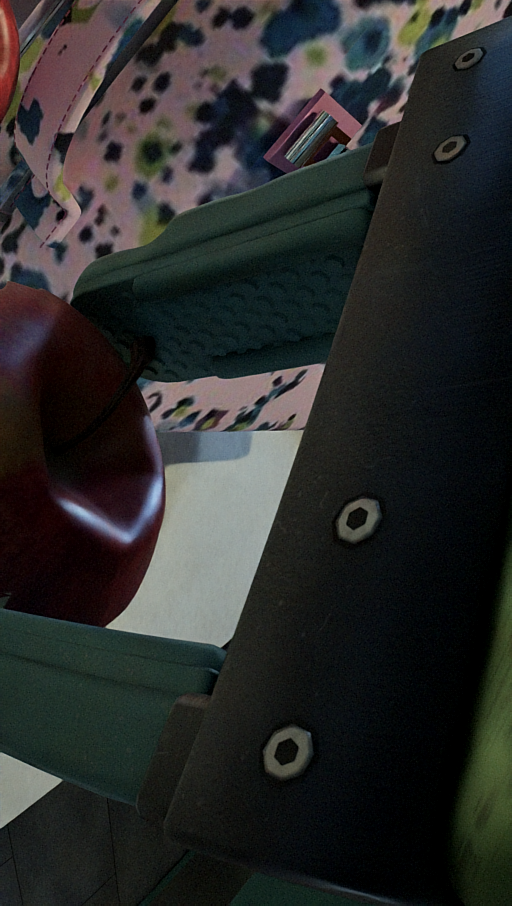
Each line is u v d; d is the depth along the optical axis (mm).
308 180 122
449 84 96
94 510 118
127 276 140
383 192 88
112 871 1484
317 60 216
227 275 125
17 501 105
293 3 220
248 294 131
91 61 205
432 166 86
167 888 1608
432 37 237
